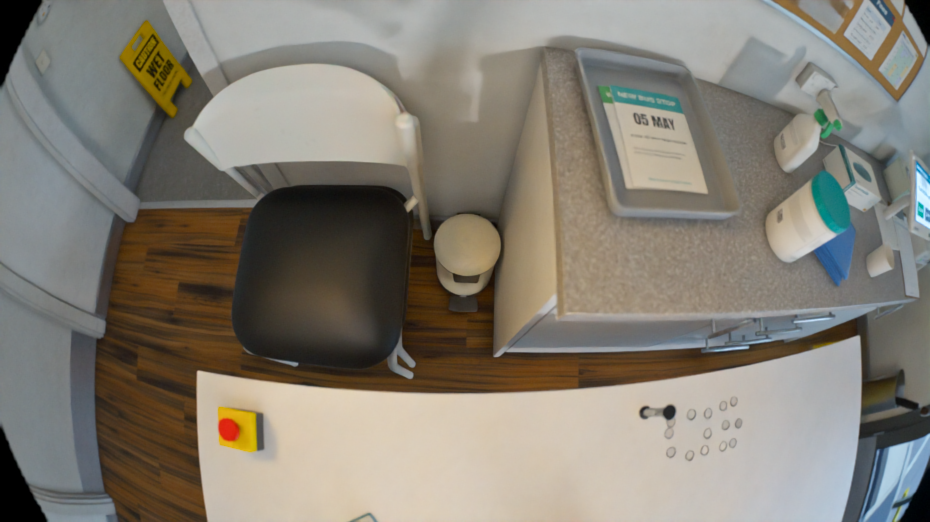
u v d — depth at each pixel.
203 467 0.543
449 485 0.581
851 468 0.562
